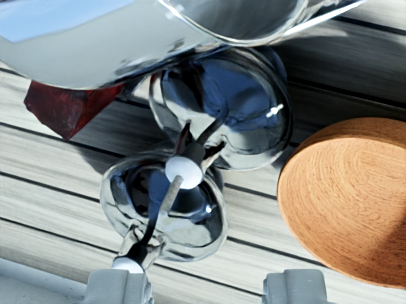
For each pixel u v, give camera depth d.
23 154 0.833
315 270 0.215
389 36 0.640
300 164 0.683
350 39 0.652
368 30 0.643
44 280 0.941
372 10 0.633
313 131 0.709
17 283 0.954
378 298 0.789
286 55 0.677
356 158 0.698
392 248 0.707
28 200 0.867
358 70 0.664
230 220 0.795
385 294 0.784
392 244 0.708
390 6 0.626
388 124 0.633
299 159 0.676
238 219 0.791
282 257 0.799
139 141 0.776
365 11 0.635
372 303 0.795
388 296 0.784
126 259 0.706
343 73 0.670
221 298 0.856
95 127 0.784
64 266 0.906
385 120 0.639
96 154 0.802
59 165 0.826
